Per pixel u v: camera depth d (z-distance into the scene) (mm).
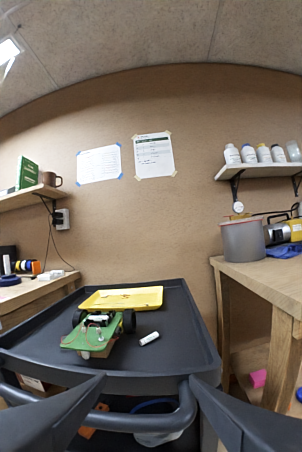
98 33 584
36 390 531
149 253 806
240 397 592
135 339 327
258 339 732
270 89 819
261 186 788
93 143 865
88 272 820
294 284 260
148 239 810
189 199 809
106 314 374
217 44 703
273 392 231
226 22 535
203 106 838
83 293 682
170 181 821
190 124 835
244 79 835
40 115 917
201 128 829
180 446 213
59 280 620
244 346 736
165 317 421
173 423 110
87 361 249
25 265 689
